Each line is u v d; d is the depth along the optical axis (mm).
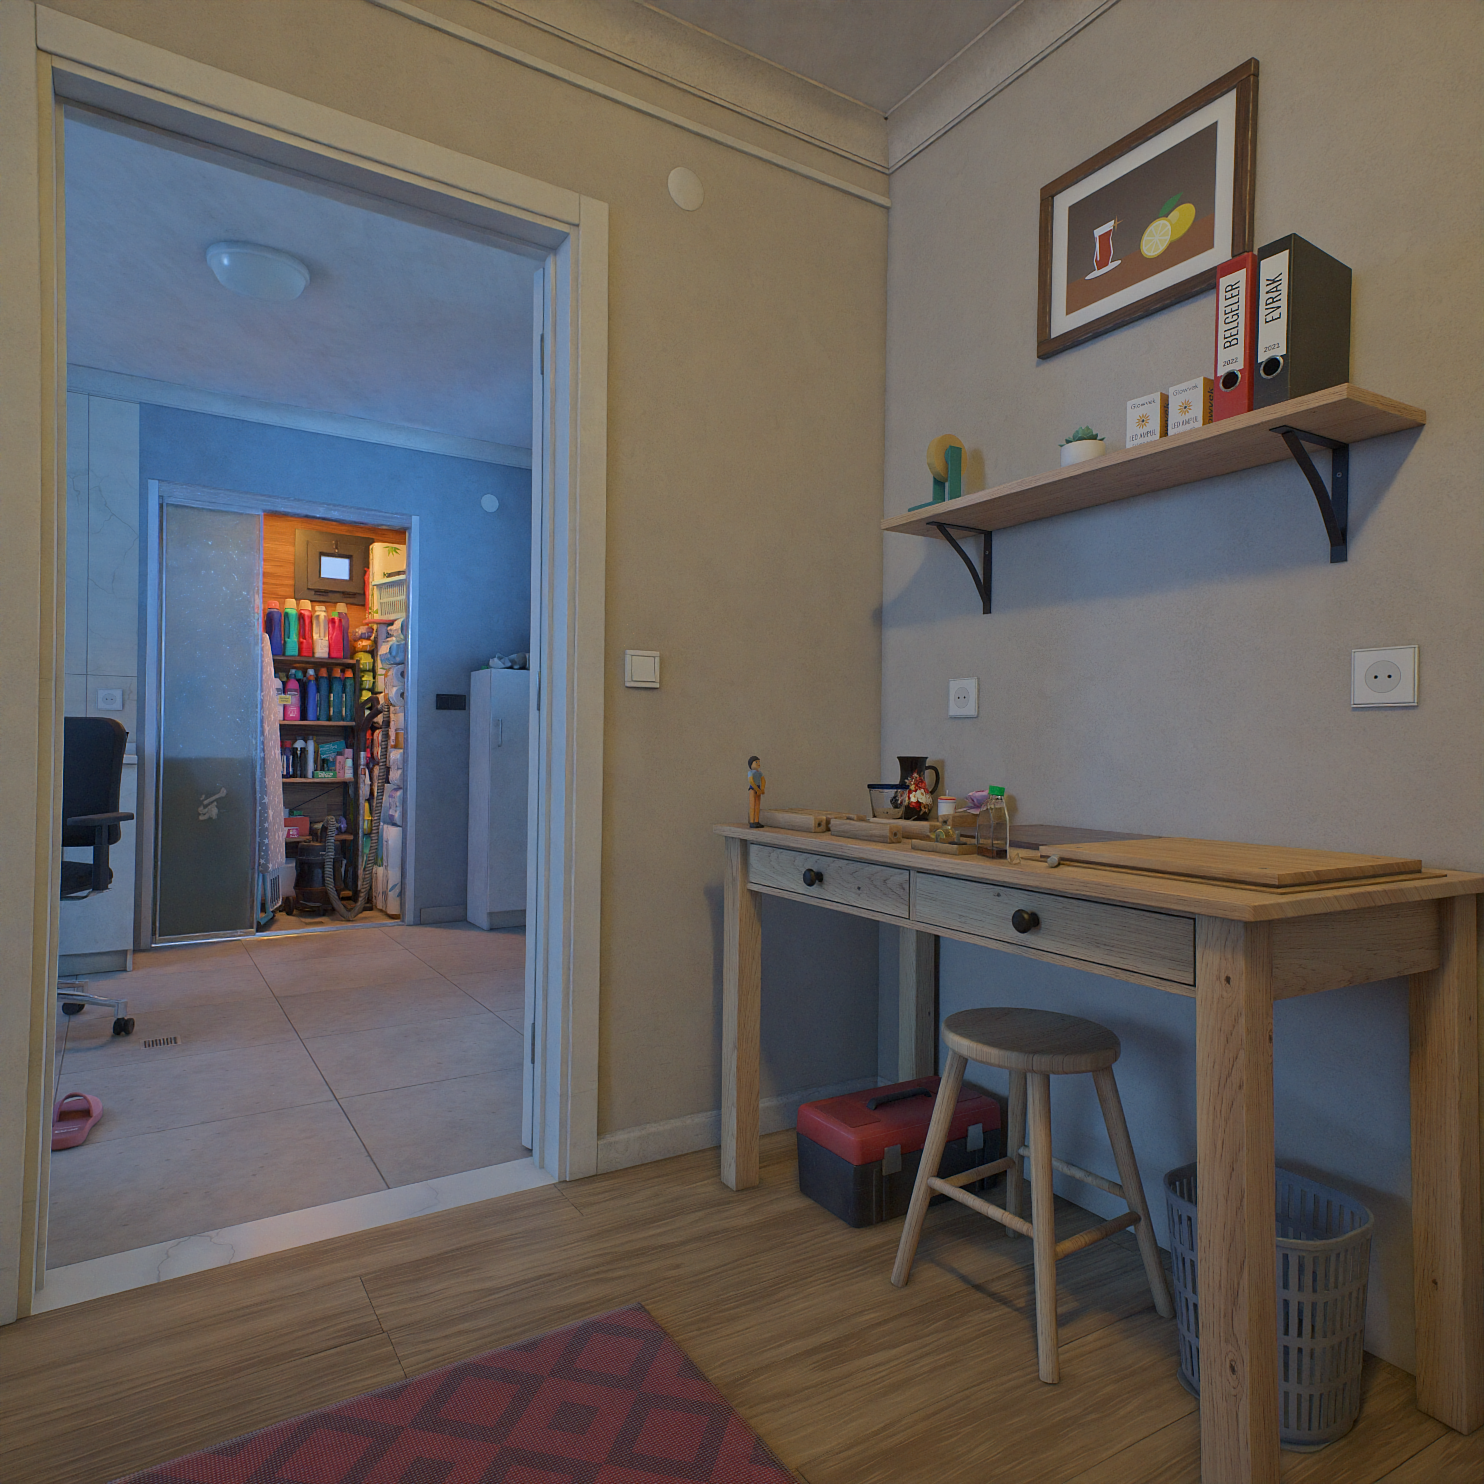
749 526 2368
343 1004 3511
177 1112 2502
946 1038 1685
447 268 3304
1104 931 1326
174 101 1748
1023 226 2205
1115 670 1977
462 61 2011
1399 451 1555
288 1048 3012
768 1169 2181
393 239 3126
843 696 2518
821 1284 1727
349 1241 1863
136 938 4415
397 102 1944
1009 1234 1906
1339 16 1653
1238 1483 1153
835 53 2274
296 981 3843
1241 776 1755
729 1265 1784
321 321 3740
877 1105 2078
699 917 2294
